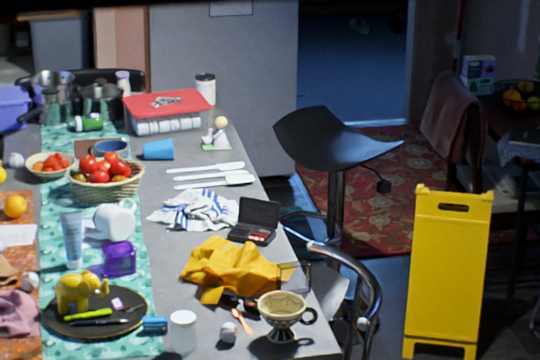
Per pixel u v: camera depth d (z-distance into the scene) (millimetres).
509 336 4586
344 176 4399
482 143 4513
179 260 3232
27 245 3291
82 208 3516
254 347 2836
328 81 7254
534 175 4869
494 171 4896
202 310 2991
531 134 4524
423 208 4317
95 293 2955
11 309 2933
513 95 4779
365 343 3137
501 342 4546
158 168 3794
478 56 4936
